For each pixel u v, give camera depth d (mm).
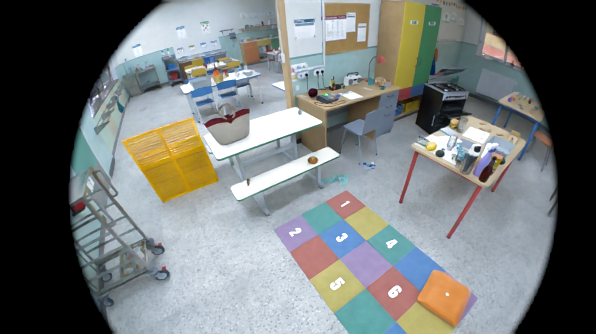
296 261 1828
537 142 3211
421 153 1758
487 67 4178
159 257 1898
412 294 1564
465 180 2518
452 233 1866
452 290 1493
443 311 1389
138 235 2099
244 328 1448
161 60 6700
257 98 5038
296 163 2251
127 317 1462
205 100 4074
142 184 2758
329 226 2090
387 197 2363
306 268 1775
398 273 1700
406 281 1645
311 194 2455
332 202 2331
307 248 1918
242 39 7723
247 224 2166
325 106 2469
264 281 1713
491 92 4273
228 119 1936
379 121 2627
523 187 2373
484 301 1466
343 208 2258
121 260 1604
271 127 2309
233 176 2777
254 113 4335
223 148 2025
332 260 1819
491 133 1969
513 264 1657
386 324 1422
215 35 7256
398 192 2415
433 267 1714
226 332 1426
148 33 5923
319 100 2585
